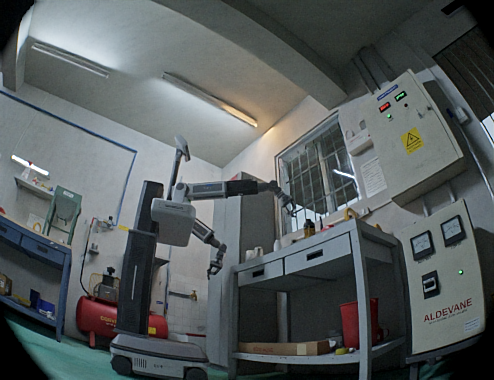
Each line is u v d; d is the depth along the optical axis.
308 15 1.880
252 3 1.810
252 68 2.411
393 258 1.308
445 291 0.653
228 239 2.208
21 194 1.799
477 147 1.024
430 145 1.178
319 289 1.723
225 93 2.681
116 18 1.794
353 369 1.190
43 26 1.584
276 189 1.692
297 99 2.730
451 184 1.149
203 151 3.489
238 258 1.987
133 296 1.279
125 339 1.064
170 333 2.166
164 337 1.882
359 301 0.908
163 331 1.902
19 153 1.903
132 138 3.045
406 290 1.180
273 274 1.403
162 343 1.134
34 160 2.030
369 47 2.075
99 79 2.381
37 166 2.040
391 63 1.796
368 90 1.929
